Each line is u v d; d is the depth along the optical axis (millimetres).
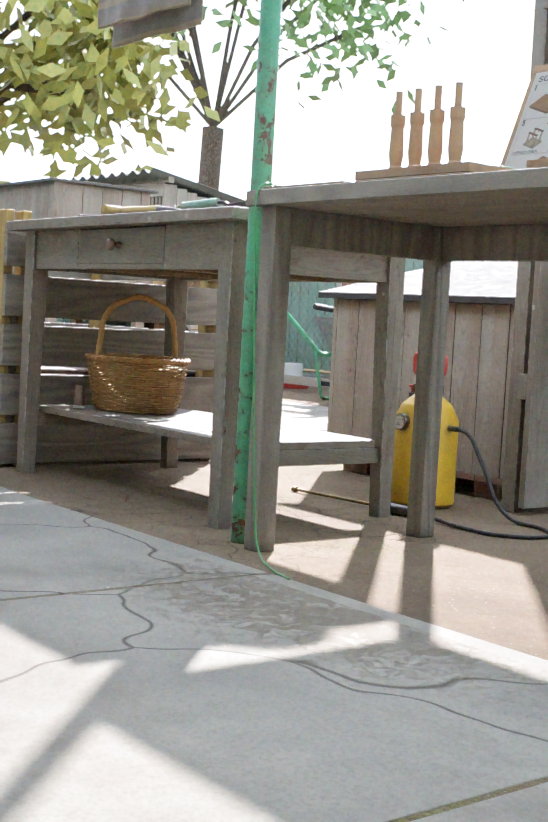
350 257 3076
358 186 2338
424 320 2911
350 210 2593
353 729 1504
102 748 1389
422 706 1611
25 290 3657
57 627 1908
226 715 1531
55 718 1482
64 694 1577
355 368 4099
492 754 1441
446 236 2872
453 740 1483
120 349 3981
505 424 3586
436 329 2896
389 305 3157
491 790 1327
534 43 3357
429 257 2879
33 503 3101
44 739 1407
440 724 1541
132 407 3557
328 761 1389
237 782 1310
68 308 3853
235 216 2778
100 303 3921
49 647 1792
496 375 3612
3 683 1607
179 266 3030
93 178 10680
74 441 3908
